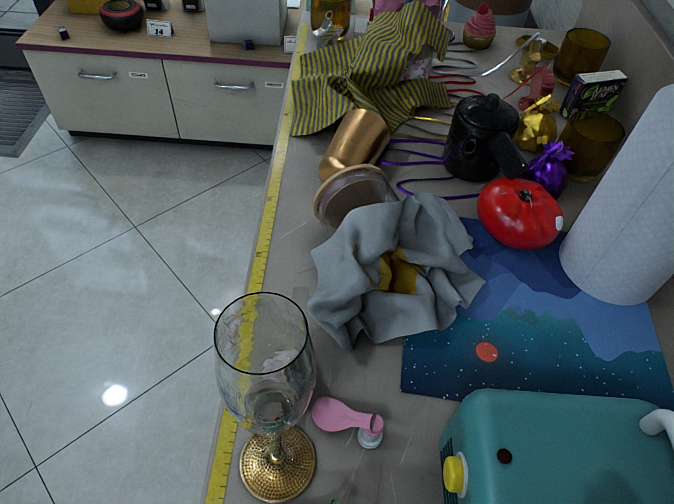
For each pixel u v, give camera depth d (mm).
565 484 347
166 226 1834
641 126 491
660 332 582
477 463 362
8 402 1389
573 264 612
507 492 342
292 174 727
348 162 657
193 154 2098
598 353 558
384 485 461
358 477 464
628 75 832
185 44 1784
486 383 529
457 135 691
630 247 536
